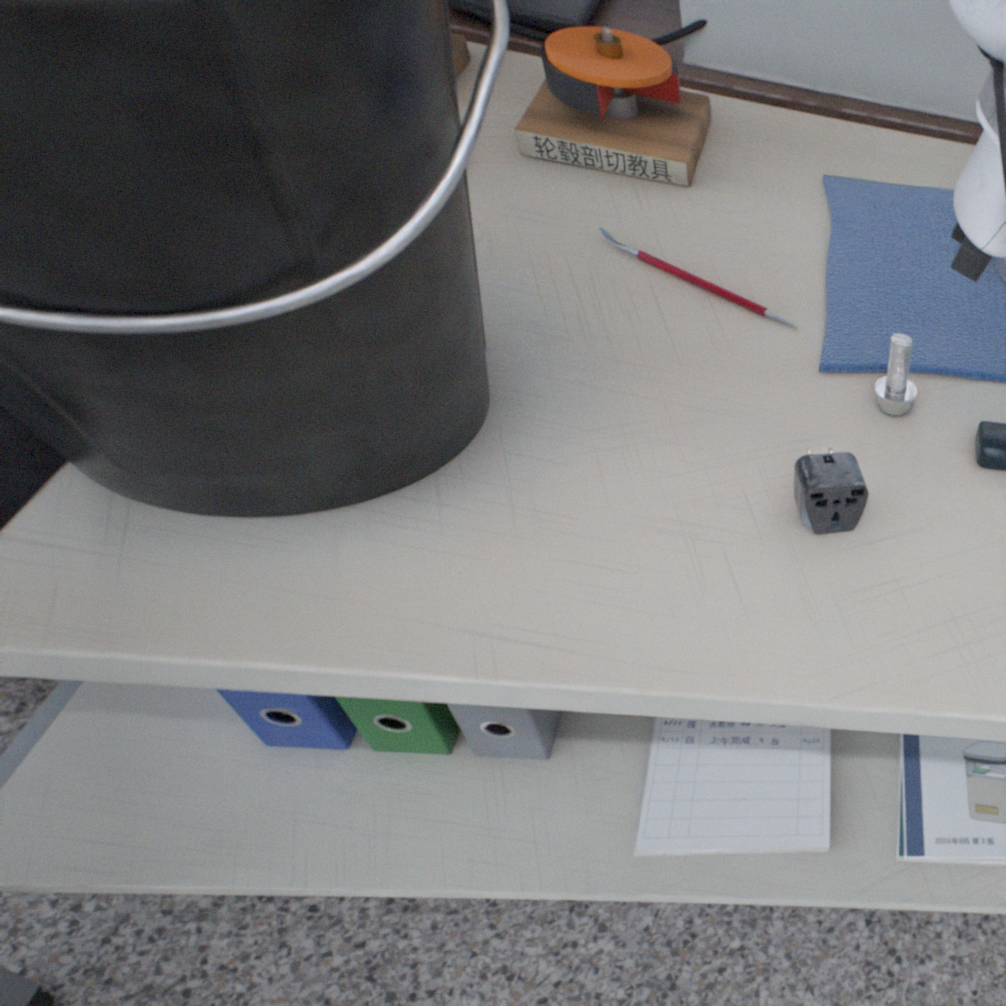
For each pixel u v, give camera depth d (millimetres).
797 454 610
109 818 909
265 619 463
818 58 979
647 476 571
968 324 740
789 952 1147
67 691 1000
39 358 401
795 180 843
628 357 641
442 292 479
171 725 976
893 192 853
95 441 447
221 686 459
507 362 615
